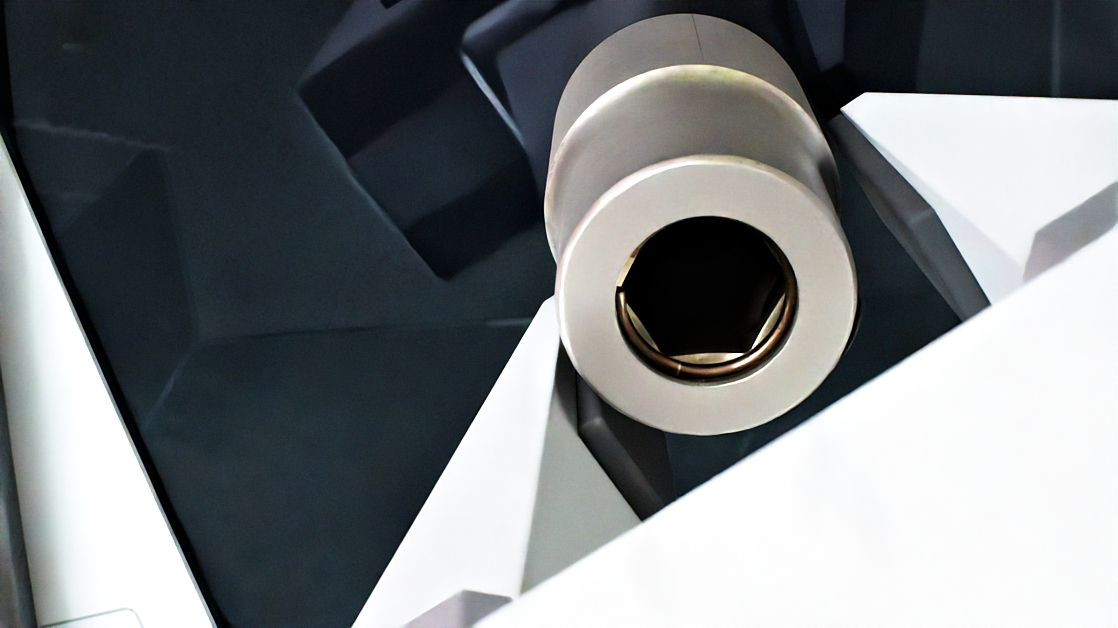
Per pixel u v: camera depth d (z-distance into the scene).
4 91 0.134
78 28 0.132
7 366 0.144
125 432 0.147
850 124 0.122
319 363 0.144
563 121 0.120
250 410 0.146
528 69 0.132
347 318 0.142
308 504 0.150
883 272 0.139
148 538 0.151
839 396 0.144
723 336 0.106
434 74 0.133
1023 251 0.069
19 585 0.148
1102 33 0.129
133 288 0.142
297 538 0.152
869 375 0.143
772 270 0.109
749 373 0.101
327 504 0.150
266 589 0.154
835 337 0.100
